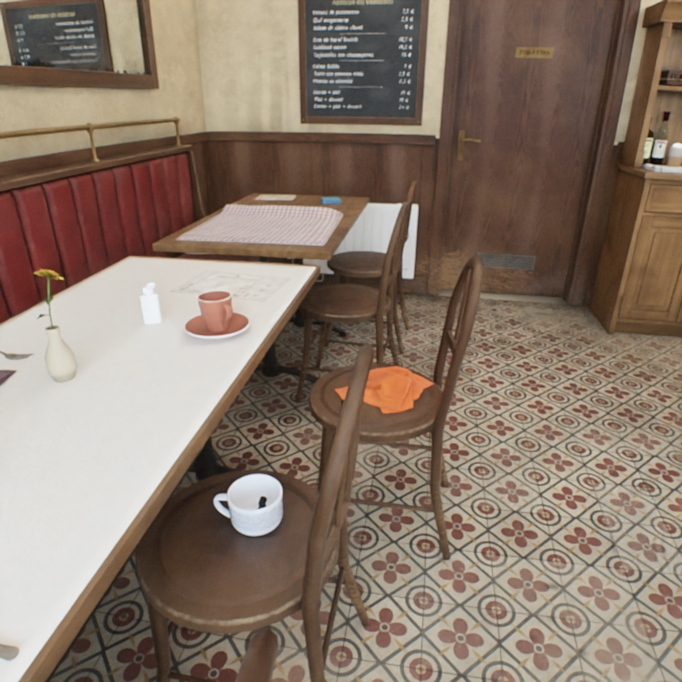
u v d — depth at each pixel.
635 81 2.848
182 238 2.005
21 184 1.706
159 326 1.238
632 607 1.374
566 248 3.428
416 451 2.010
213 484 1.154
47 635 0.515
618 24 2.786
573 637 1.297
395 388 1.499
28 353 1.101
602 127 2.984
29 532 0.641
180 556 0.968
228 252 1.907
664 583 1.443
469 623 1.338
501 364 2.679
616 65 2.830
